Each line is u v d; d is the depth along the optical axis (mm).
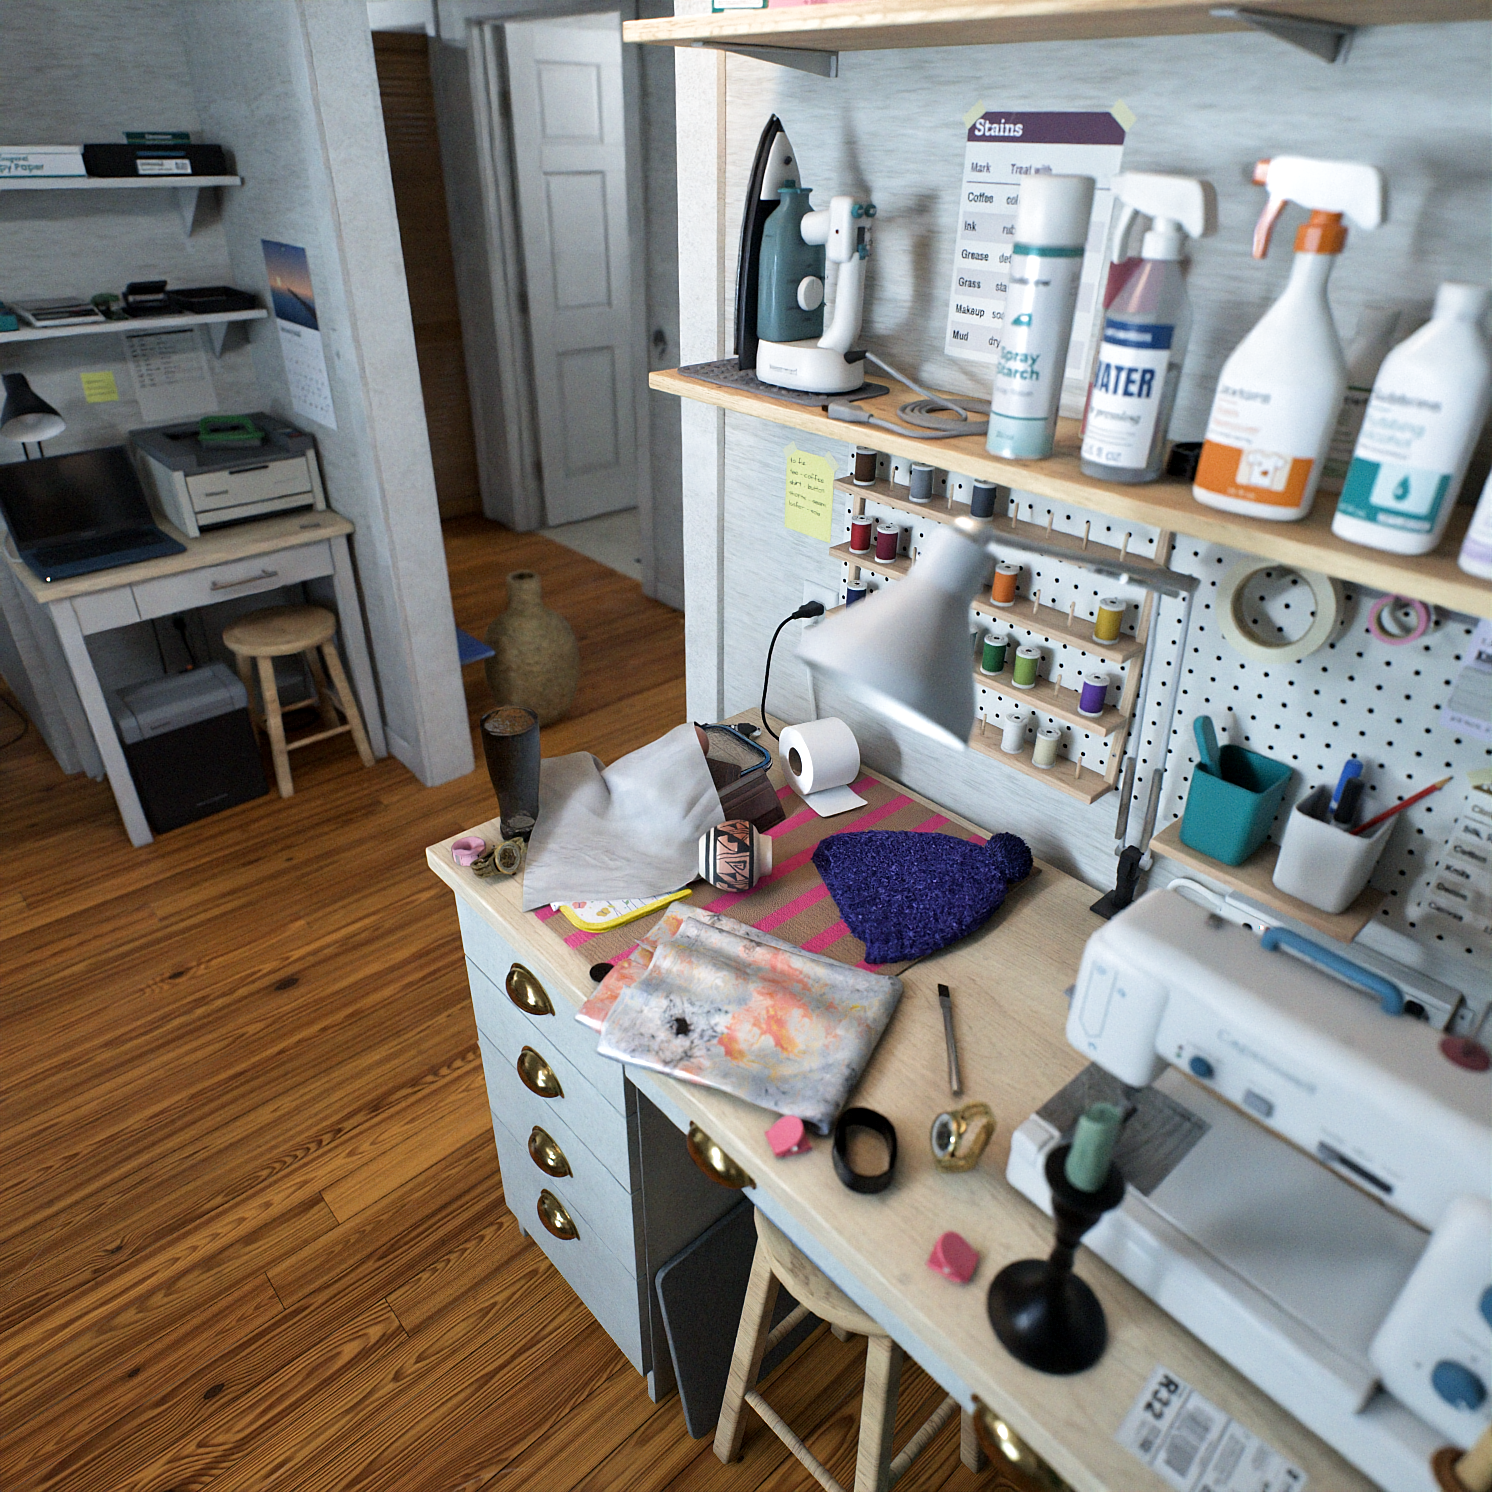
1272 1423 776
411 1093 2091
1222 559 1056
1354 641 988
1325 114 883
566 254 4524
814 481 1477
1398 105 844
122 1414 1566
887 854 1328
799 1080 1036
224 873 2692
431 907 2587
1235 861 1072
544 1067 1378
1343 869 984
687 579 1754
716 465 1600
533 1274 1766
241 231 2727
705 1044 1072
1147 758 1200
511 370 4607
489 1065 1574
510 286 4441
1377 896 1040
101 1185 1901
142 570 2509
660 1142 1309
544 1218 1543
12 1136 1990
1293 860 1019
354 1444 1535
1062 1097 942
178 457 2592
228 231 2794
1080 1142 727
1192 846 1101
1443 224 849
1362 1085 700
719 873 1254
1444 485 751
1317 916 1012
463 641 3110
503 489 4953
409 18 4191
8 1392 1591
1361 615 975
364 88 2222
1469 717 916
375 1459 1518
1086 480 942
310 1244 1807
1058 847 1372
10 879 2659
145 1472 1499
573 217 4479
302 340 2659
